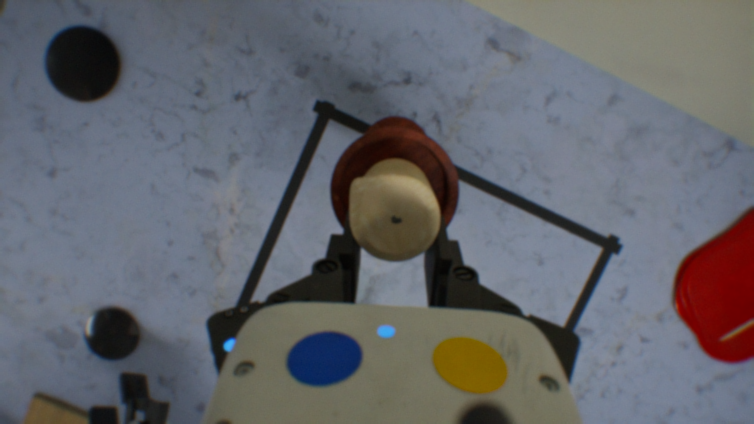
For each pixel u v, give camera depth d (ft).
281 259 1.847
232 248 1.833
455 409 0.328
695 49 1.385
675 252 1.918
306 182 1.817
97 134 1.760
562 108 1.830
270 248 1.839
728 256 1.899
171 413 1.898
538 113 1.827
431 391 0.342
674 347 1.966
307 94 1.779
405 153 0.749
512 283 1.901
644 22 1.370
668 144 1.865
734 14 1.151
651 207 1.892
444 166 0.735
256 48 1.752
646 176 1.876
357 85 1.784
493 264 1.888
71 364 1.856
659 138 1.861
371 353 0.378
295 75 1.769
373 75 1.783
